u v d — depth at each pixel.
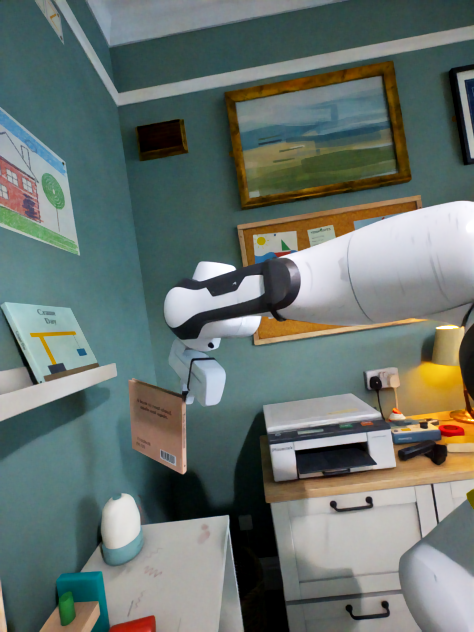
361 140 1.313
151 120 1.374
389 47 1.308
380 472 0.881
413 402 1.302
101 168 1.106
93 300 0.905
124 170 1.351
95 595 0.491
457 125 1.304
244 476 1.336
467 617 0.274
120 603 0.547
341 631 0.849
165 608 0.524
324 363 1.323
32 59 0.777
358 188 1.298
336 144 1.319
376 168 1.309
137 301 1.270
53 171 0.794
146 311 1.364
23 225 0.650
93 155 1.054
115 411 0.939
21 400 0.453
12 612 0.493
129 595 0.562
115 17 1.334
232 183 1.352
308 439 0.897
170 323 0.430
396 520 0.844
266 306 0.319
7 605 0.486
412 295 0.247
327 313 0.307
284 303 0.309
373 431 0.889
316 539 0.855
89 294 0.887
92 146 1.057
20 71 0.721
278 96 1.334
